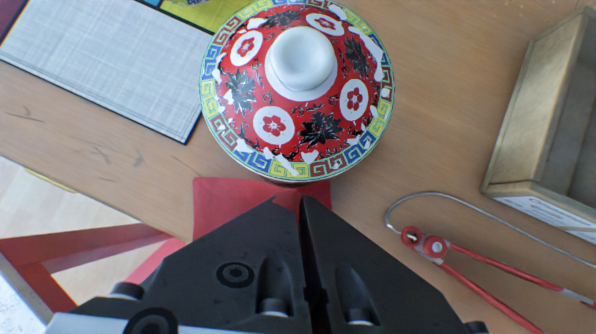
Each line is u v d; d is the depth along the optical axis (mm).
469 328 67
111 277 1066
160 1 252
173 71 246
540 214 234
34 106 238
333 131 119
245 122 119
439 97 260
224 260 70
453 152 255
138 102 241
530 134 219
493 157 251
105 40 245
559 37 232
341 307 64
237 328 54
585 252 252
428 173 251
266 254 76
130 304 53
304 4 130
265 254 76
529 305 243
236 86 118
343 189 245
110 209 1093
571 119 257
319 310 71
